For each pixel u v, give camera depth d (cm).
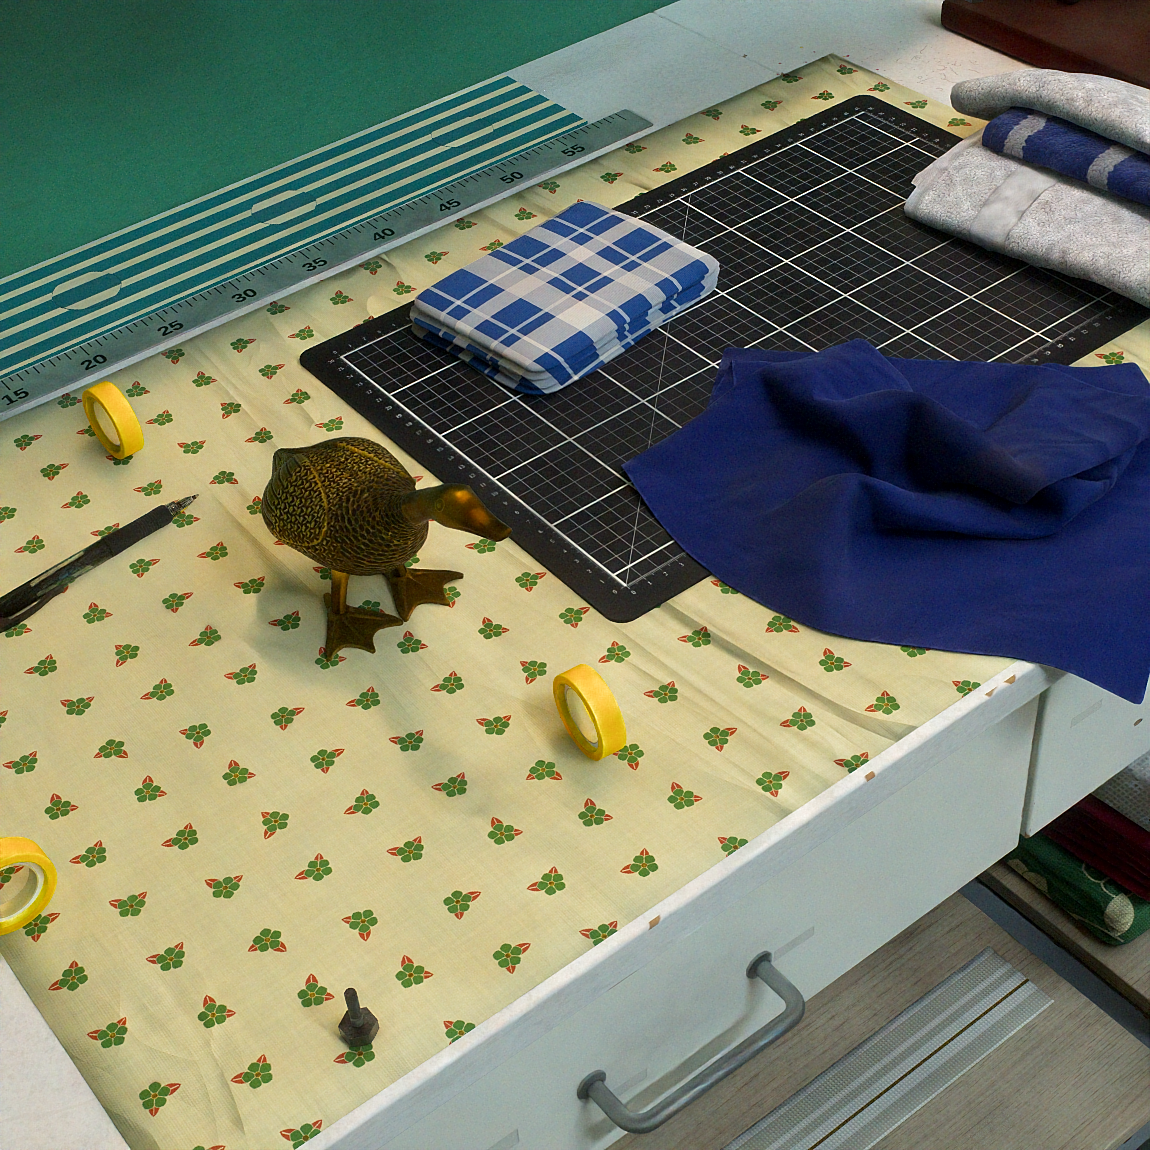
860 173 115.5
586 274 104.8
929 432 89.8
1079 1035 143.0
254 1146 67.2
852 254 108.6
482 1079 76.1
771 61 128.3
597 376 101.2
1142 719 99.4
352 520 82.2
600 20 133.3
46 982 73.3
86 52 110.0
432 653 86.0
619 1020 80.7
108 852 78.2
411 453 97.2
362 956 73.2
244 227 115.8
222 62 116.0
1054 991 146.1
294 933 74.3
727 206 113.7
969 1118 138.3
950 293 104.9
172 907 75.7
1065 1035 143.1
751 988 87.0
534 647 85.8
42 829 79.4
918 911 94.2
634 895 74.5
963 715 81.0
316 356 104.5
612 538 90.9
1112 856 146.3
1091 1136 136.5
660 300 103.2
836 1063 142.5
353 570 83.7
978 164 109.3
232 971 73.1
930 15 131.9
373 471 83.9
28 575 92.2
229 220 116.6
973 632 84.3
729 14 134.3
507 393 100.6
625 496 93.3
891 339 101.9
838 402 91.3
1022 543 88.5
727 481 93.1
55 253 115.6
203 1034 71.0
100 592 90.8
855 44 129.3
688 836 76.6
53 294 111.5
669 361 101.8
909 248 108.7
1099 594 85.5
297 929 74.4
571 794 78.8
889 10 133.0
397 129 124.1
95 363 105.8
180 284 111.3
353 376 102.8
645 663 84.5
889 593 86.6
